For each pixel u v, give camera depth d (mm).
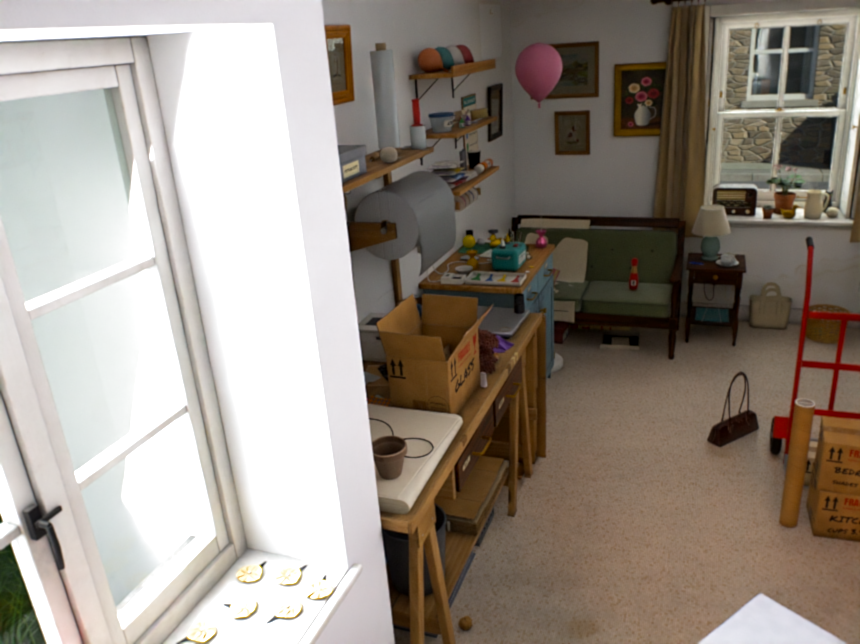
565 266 5323
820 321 4851
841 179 5107
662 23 4849
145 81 1464
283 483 1791
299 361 1630
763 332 5143
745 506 3330
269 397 1702
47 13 898
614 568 3013
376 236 2960
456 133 3589
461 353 2531
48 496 1310
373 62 2984
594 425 4109
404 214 2905
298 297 1566
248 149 1474
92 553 1436
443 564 2663
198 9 1159
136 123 1468
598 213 5477
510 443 3320
